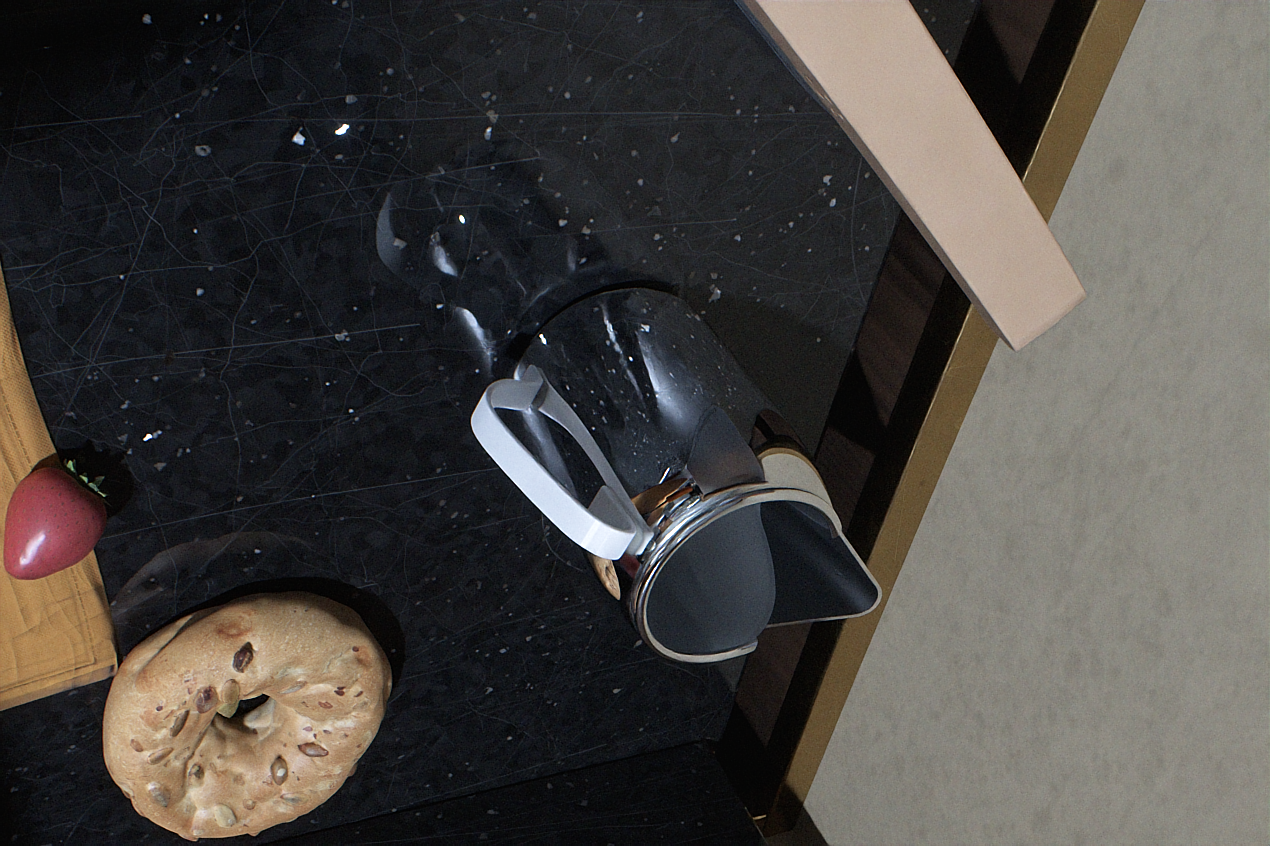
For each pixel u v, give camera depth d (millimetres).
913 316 428
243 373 312
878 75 208
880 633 511
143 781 364
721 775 536
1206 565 374
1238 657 373
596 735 507
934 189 235
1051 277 268
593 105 305
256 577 364
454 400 355
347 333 320
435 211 306
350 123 276
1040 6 348
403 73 273
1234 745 382
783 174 351
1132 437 385
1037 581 433
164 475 321
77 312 273
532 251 330
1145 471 384
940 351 417
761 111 331
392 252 309
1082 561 414
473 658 439
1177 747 401
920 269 419
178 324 291
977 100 379
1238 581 367
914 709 505
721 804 527
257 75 255
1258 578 361
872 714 528
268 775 393
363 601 394
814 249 378
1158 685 401
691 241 354
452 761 474
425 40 269
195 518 337
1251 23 312
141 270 275
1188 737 396
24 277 259
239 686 355
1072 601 422
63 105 235
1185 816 405
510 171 308
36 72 226
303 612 363
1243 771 382
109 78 236
